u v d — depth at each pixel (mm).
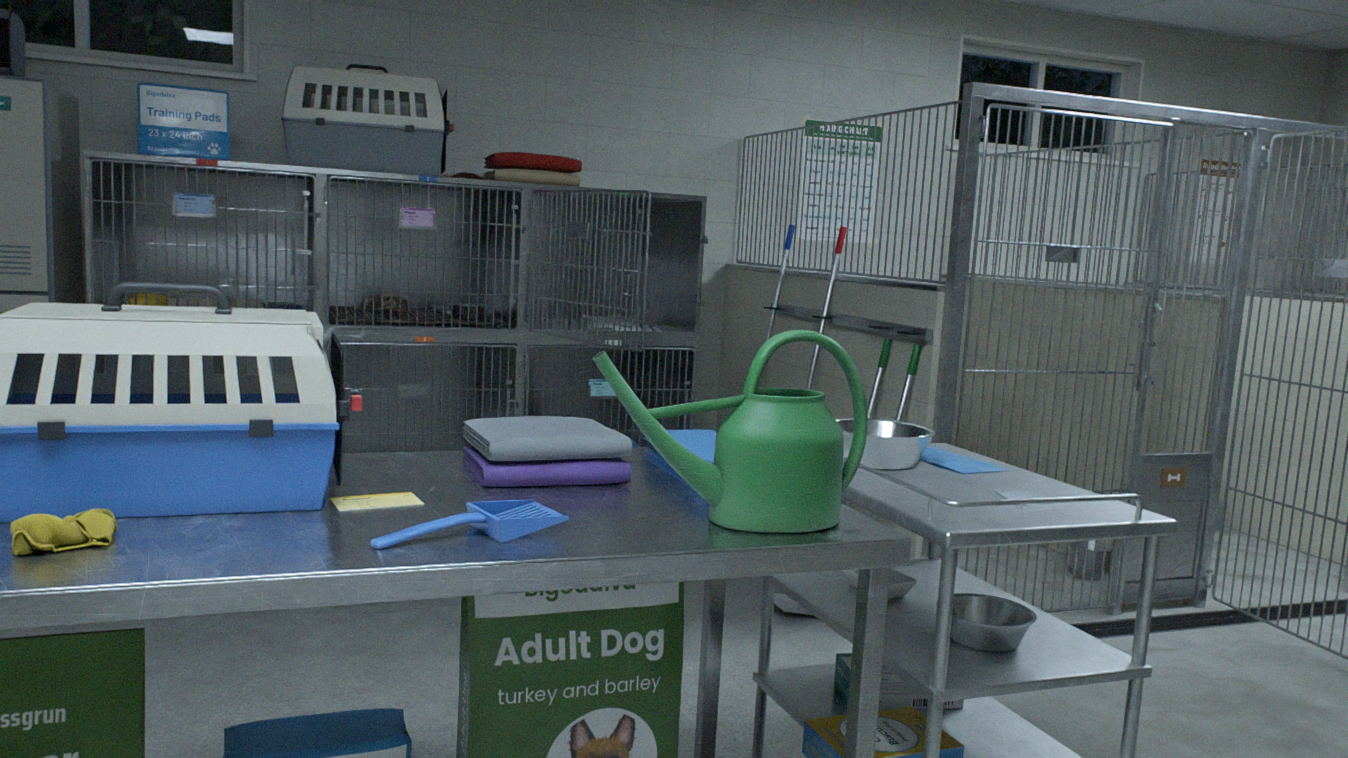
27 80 3590
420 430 4839
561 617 1838
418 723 2853
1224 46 6184
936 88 5552
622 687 1877
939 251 5708
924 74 5515
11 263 3633
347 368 4684
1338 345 3646
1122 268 6165
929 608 2091
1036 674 1792
